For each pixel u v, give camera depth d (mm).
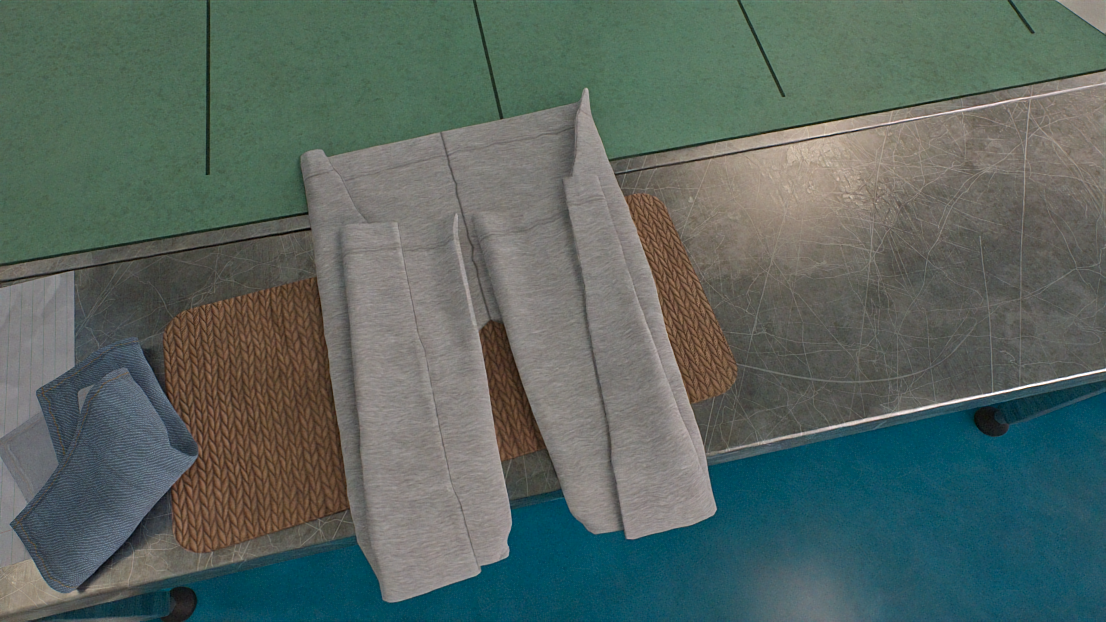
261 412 430
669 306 463
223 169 519
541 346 438
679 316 460
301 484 410
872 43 577
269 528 399
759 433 428
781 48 575
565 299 452
